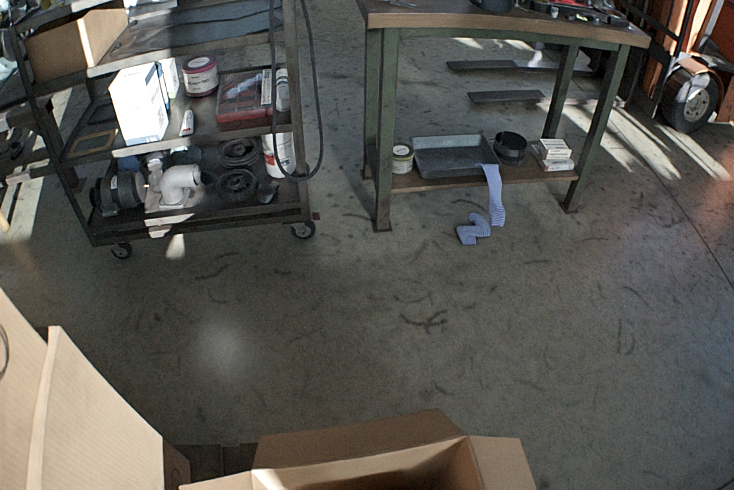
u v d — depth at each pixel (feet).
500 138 5.790
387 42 3.888
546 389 4.231
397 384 4.284
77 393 1.732
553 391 4.212
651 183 6.591
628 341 4.586
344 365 4.409
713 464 3.417
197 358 4.364
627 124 7.839
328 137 6.978
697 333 4.611
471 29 3.919
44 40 2.970
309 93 7.935
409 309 4.884
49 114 5.108
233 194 4.933
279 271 5.181
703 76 6.809
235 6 4.248
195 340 4.507
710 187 6.680
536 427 3.953
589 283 5.159
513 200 6.116
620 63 4.320
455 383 4.296
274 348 4.505
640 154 7.150
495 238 5.621
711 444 3.588
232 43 3.485
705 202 6.369
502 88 8.346
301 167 4.584
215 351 4.436
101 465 1.757
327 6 11.493
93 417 1.832
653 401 4.048
